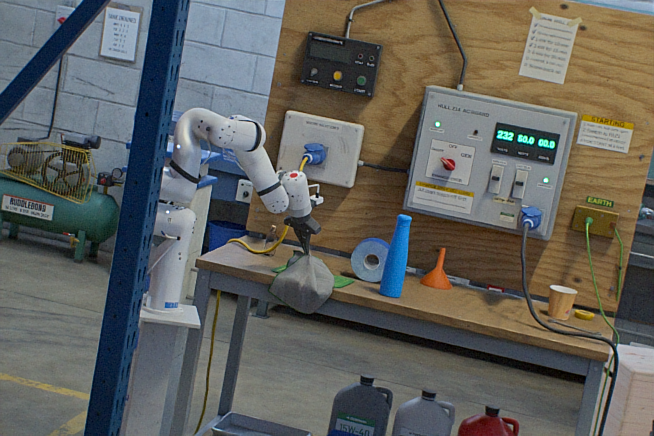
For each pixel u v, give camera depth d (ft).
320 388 21.159
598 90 15.586
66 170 26.039
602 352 14.090
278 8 26.430
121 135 27.427
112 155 27.518
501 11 15.713
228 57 26.758
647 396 20.183
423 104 15.570
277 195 14.082
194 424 18.472
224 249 15.655
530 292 16.023
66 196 26.384
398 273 14.723
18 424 17.318
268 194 14.044
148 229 10.480
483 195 15.534
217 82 26.865
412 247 16.262
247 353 22.341
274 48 26.539
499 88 15.820
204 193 16.248
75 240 26.172
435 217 16.159
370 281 15.331
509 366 24.656
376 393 16.071
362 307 14.665
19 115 27.843
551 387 23.770
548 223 15.424
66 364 20.057
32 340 20.928
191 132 13.533
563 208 15.825
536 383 23.845
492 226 15.564
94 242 27.052
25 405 18.043
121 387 10.664
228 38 26.712
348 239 16.419
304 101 16.334
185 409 15.225
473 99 15.440
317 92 16.287
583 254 15.839
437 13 15.872
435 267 16.230
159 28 10.145
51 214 26.344
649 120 15.506
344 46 16.017
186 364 15.160
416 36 15.955
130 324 10.562
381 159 16.216
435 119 15.549
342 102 16.236
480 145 15.474
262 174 13.984
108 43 27.222
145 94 10.229
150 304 13.756
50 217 26.356
